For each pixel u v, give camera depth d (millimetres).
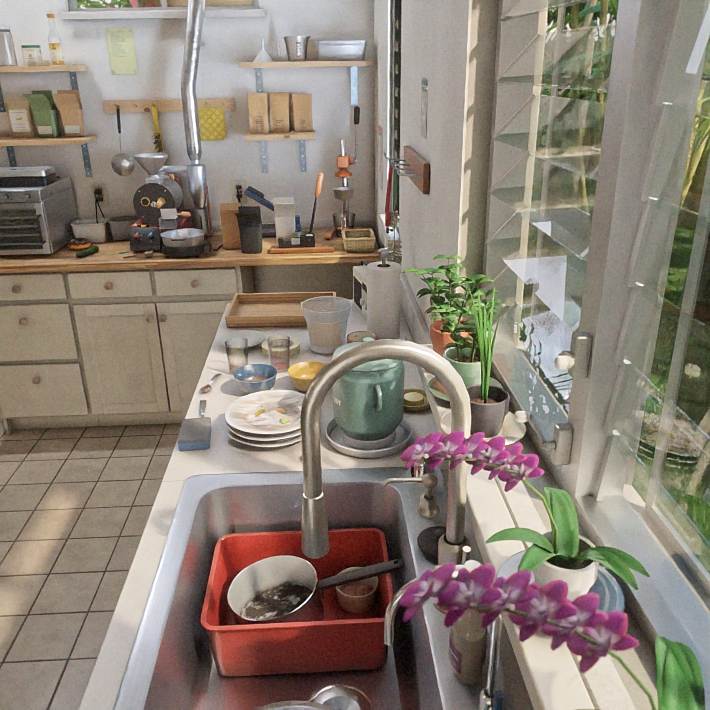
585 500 967
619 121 791
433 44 1686
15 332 3225
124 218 3537
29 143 3217
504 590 491
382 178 3140
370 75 3398
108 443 3380
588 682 714
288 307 2398
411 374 1880
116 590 2425
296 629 1184
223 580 1374
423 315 2007
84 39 3273
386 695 1193
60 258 3161
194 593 1257
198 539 1318
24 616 2316
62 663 2130
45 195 3133
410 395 1718
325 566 1434
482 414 1140
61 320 3213
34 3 3204
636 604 790
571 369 911
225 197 3595
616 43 792
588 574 771
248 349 2066
